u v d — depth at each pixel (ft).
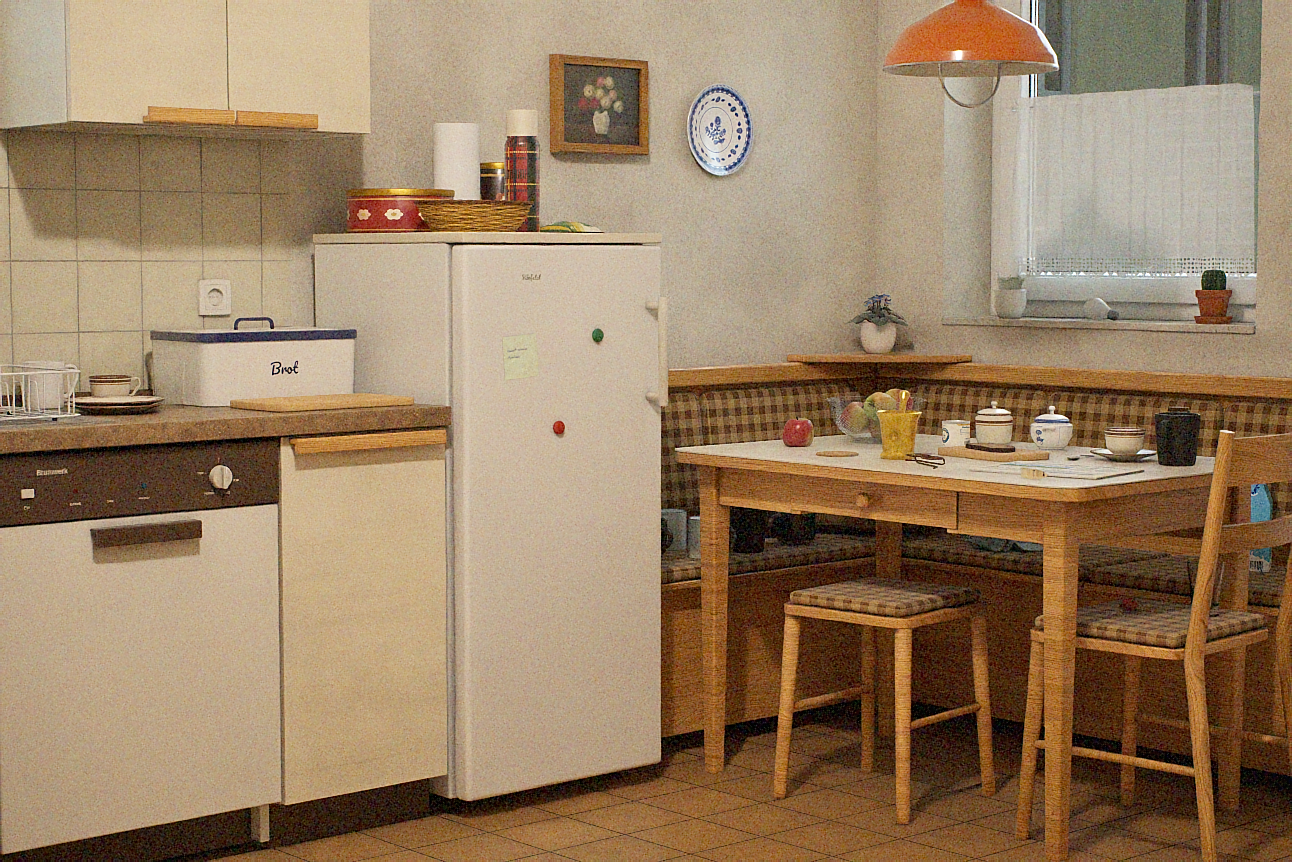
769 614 17.978
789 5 19.785
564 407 15.653
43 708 13.295
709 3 19.145
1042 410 19.168
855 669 18.695
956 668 18.305
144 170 15.657
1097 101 19.347
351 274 16.026
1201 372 18.102
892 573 17.925
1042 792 16.185
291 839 14.773
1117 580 16.869
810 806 15.778
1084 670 17.320
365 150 16.886
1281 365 17.540
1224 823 15.300
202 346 14.970
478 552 15.220
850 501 15.562
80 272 15.377
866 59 20.483
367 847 14.692
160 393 15.443
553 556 15.664
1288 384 17.262
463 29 17.429
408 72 17.107
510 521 15.390
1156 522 14.864
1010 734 18.143
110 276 15.530
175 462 13.769
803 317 20.128
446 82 17.350
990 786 16.056
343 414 14.502
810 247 20.136
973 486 14.429
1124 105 19.143
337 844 14.767
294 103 15.189
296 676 14.455
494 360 15.217
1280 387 17.317
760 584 17.890
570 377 15.674
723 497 16.550
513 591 15.443
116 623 13.585
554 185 18.125
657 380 16.221
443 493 15.157
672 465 18.828
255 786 14.311
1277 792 16.181
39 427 13.239
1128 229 19.204
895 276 20.552
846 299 20.488
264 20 14.996
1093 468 14.864
